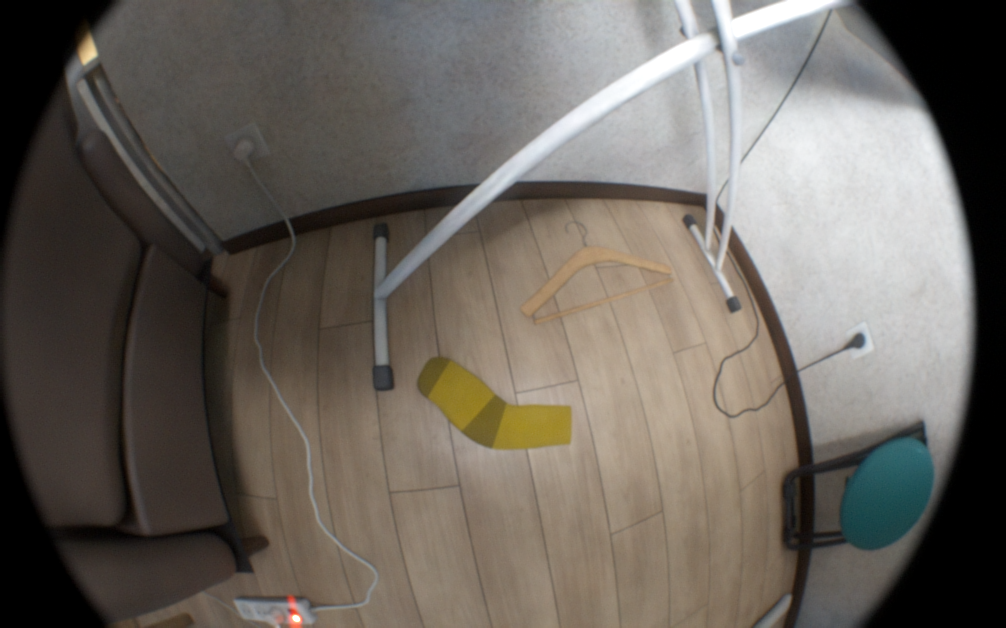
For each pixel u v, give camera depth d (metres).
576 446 0.455
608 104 0.225
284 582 0.289
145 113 0.141
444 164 0.557
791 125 0.309
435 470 0.429
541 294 0.560
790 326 0.492
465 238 0.627
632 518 0.395
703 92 0.218
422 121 0.446
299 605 0.250
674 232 0.691
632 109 0.451
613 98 0.218
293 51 0.235
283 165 0.436
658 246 0.660
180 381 0.277
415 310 0.548
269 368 0.477
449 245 0.617
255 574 0.280
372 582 0.326
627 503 0.408
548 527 0.393
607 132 0.515
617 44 0.309
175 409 0.244
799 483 0.373
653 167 0.618
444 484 0.420
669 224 0.704
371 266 0.586
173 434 0.220
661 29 0.257
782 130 0.347
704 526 0.371
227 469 0.374
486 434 0.447
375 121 0.420
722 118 0.431
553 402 0.487
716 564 0.321
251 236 0.561
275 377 0.471
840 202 0.249
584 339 0.540
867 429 0.182
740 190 0.589
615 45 0.312
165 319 0.271
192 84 0.175
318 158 0.455
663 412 0.482
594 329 0.550
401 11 0.235
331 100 0.350
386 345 0.494
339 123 0.400
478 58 0.342
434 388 0.476
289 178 0.471
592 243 0.643
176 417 0.240
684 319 0.572
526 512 0.404
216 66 0.179
